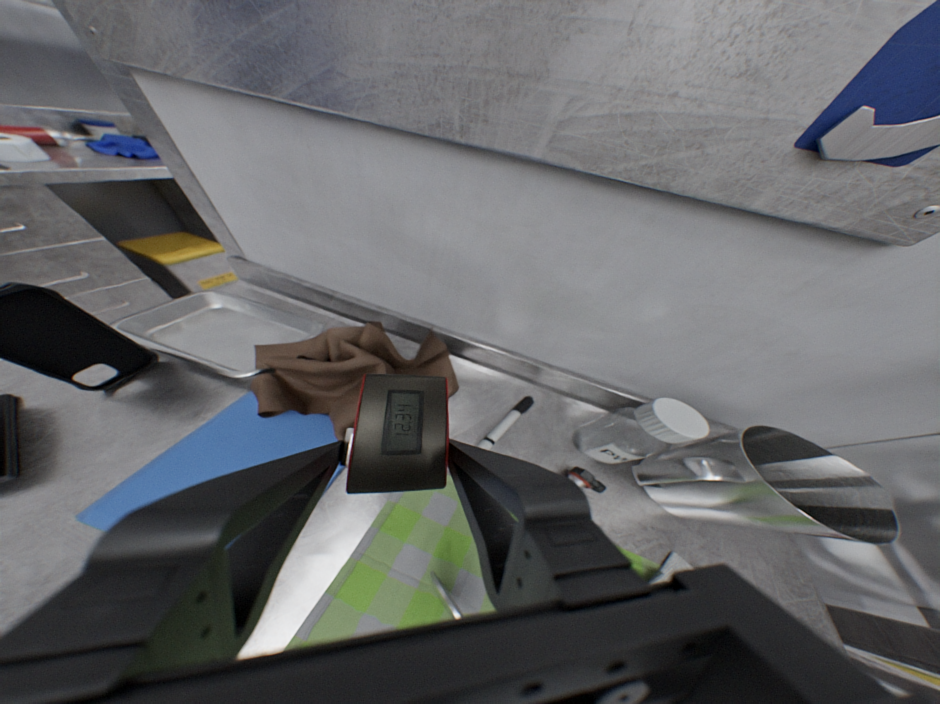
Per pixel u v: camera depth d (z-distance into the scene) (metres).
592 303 0.277
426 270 0.326
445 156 0.217
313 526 0.237
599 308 0.279
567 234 0.231
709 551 0.276
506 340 0.377
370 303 0.420
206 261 1.256
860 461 0.317
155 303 1.144
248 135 0.267
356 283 0.398
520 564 0.062
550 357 0.372
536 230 0.238
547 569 0.051
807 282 0.196
